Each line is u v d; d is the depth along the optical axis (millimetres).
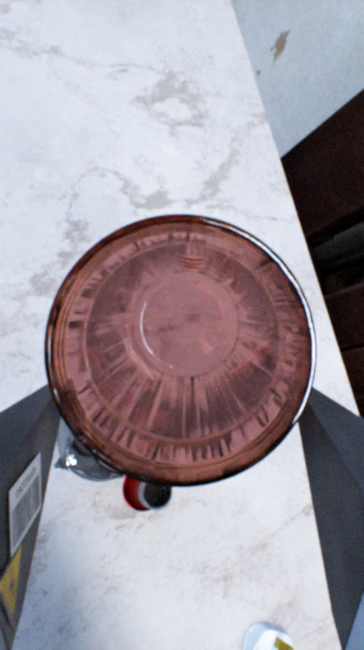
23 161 460
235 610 467
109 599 425
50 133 474
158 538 450
